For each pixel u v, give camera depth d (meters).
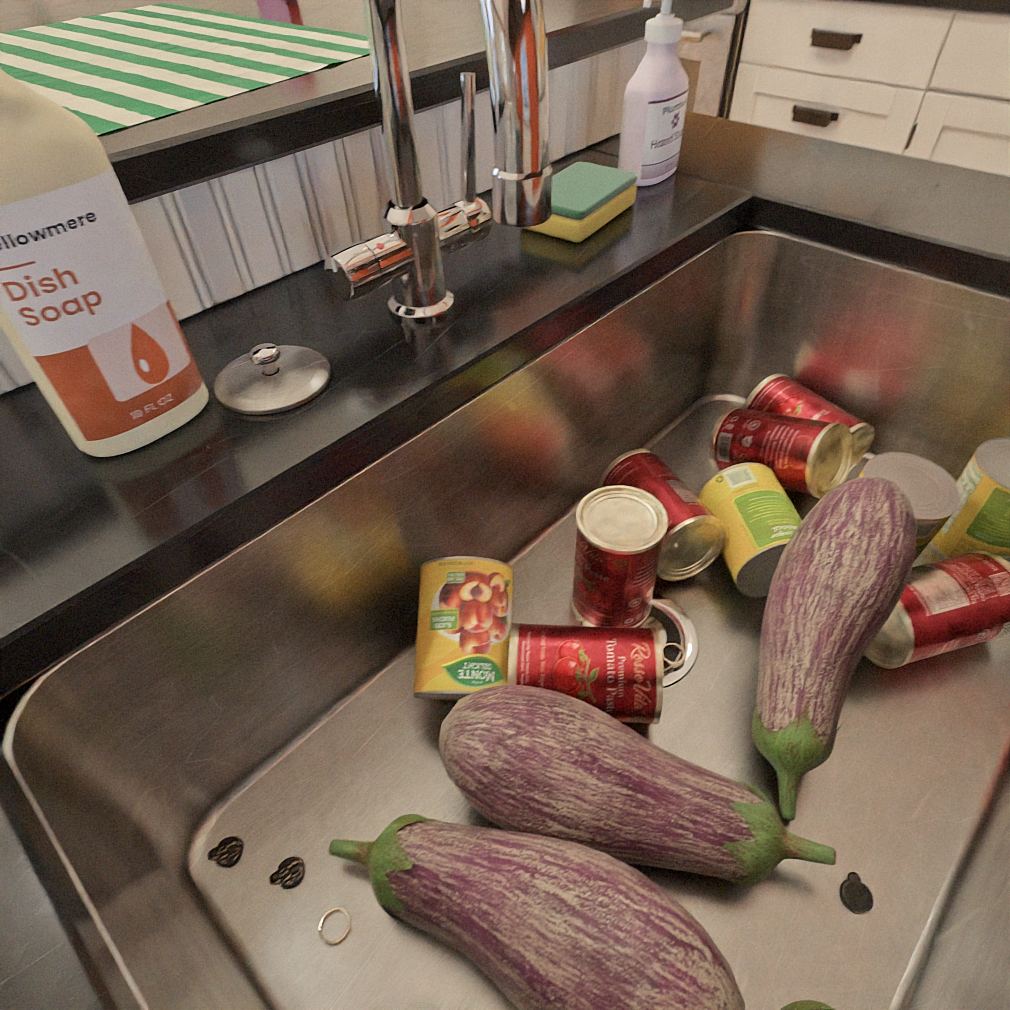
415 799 0.499
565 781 0.418
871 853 0.466
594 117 0.786
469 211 0.526
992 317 0.608
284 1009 0.414
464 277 0.584
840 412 0.694
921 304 0.642
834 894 0.449
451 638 0.498
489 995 0.415
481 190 0.708
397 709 0.550
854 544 0.482
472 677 0.489
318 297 0.565
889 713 0.537
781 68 1.691
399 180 0.472
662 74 0.651
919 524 0.552
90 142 0.342
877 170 0.725
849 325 0.697
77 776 0.375
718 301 0.747
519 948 0.357
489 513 0.598
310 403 0.461
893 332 0.671
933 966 0.406
